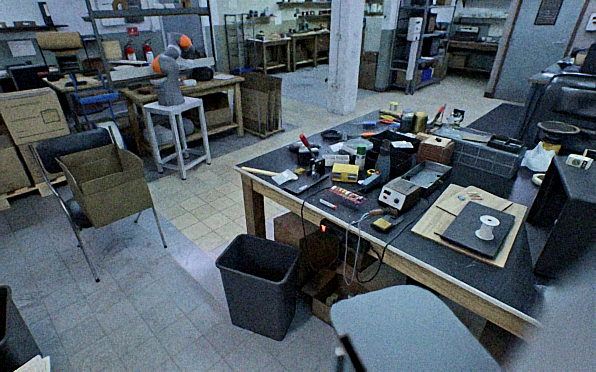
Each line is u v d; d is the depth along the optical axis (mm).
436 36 6895
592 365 53
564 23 5160
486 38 7377
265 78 4419
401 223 1409
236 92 4216
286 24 8568
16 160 2994
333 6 4736
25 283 2255
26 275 2320
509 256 1227
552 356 62
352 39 4836
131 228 2790
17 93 2987
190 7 4000
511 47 5737
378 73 6505
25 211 3018
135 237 2686
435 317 451
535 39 5472
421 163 1803
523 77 5774
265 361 1770
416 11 6496
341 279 2119
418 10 6535
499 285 1105
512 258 1218
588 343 54
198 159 3637
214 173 3648
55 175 3257
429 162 1813
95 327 1952
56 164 2256
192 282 2262
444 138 1881
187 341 1873
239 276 1681
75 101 5273
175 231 2754
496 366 391
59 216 2946
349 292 2118
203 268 2379
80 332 1923
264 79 4437
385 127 2425
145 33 6255
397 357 401
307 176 1751
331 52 5051
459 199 1532
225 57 7654
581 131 2188
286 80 7598
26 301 2122
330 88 5319
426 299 478
